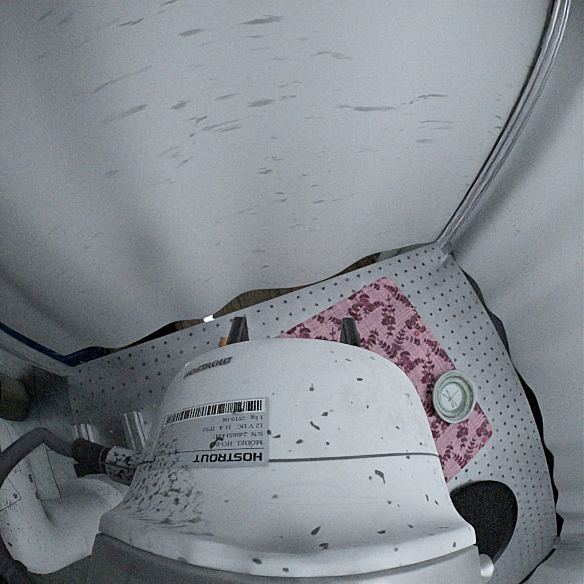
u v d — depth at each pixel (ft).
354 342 0.288
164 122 0.613
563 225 0.959
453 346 1.582
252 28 0.482
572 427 0.989
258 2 0.416
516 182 1.168
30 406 3.058
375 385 0.189
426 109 0.878
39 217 0.608
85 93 0.423
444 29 0.536
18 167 0.446
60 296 0.918
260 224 1.195
